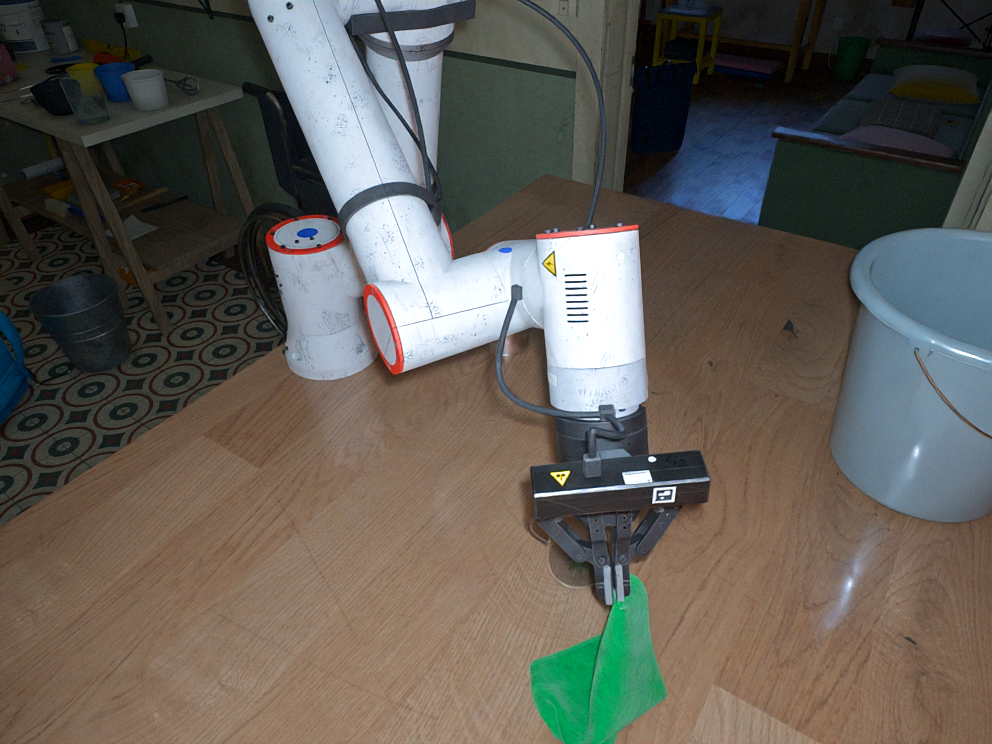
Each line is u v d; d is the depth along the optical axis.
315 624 0.724
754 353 1.082
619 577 0.577
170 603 0.747
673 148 3.988
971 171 1.466
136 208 2.905
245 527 0.827
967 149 2.318
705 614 0.725
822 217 2.637
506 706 0.653
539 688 0.649
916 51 3.568
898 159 2.378
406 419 0.974
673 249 1.353
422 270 0.559
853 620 0.717
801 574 0.762
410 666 0.686
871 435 0.793
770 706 0.649
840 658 0.685
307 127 0.607
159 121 2.267
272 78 2.390
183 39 2.570
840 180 2.529
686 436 0.938
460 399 1.006
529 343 1.113
